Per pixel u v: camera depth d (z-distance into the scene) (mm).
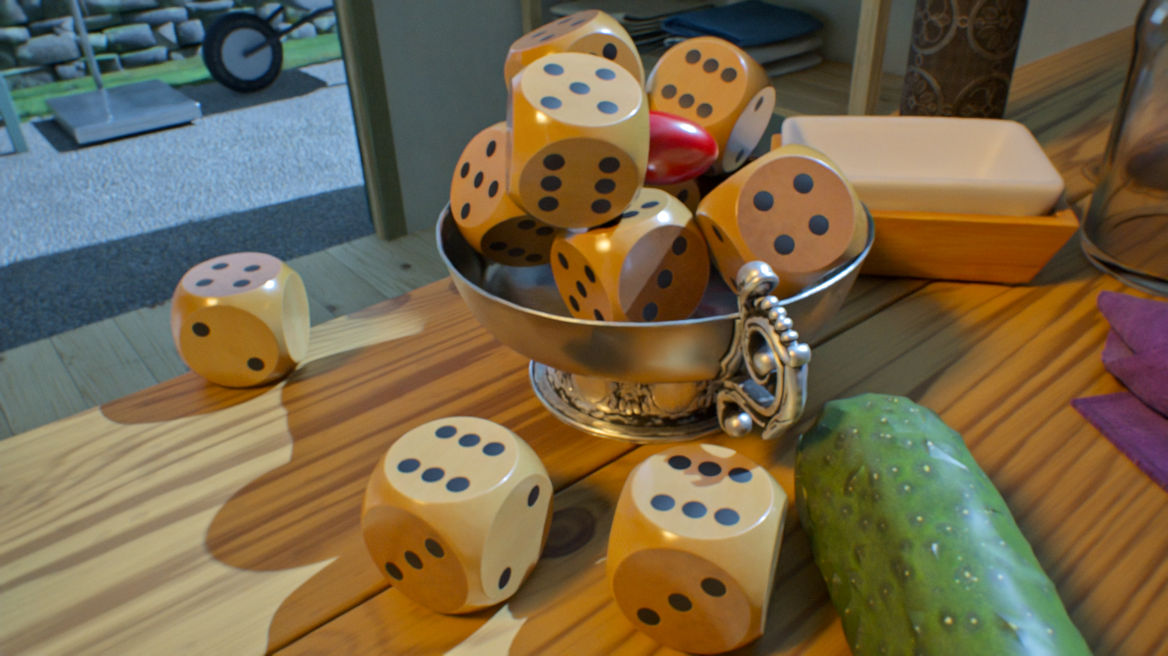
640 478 228
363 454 302
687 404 305
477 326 373
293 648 234
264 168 3092
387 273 2373
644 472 230
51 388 1946
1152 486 279
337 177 3000
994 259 378
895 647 189
